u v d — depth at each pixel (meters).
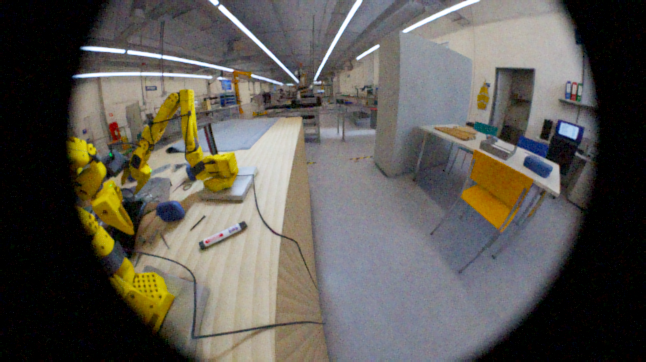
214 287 0.083
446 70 1.379
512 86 2.427
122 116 2.184
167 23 1.972
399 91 1.359
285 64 13.958
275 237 0.188
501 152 0.564
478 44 2.027
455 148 1.865
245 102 18.547
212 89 10.015
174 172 0.313
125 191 0.128
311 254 0.618
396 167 1.684
